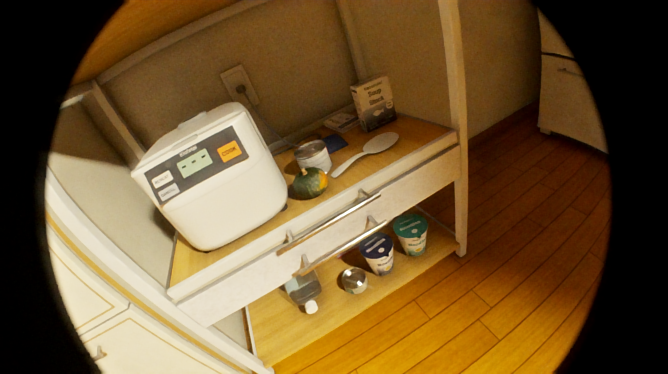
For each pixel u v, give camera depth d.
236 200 0.420
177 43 0.580
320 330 0.681
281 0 0.626
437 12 0.806
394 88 0.885
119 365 0.460
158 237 0.639
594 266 0.580
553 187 0.849
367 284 0.741
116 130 0.610
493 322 0.604
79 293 0.358
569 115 0.901
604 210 0.683
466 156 0.562
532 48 1.062
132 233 0.537
